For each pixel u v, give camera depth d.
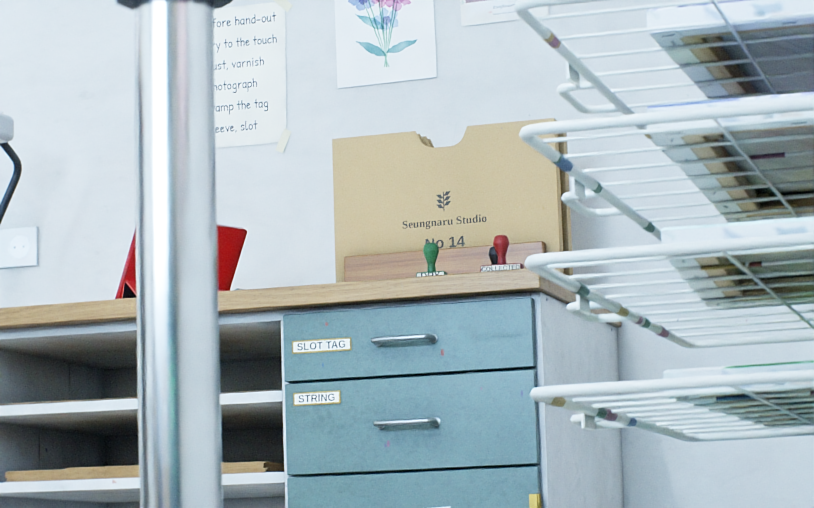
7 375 3.947
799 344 3.947
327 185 4.275
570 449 3.604
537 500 3.411
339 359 3.549
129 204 4.403
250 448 4.233
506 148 3.889
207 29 0.821
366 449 3.514
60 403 3.716
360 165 3.970
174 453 0.788
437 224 3.909
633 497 4.003
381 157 3.960
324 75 4.309
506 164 3.885
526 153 3.876
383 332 3.532
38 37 4.524
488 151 3.898
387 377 3.540
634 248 1.337
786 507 3.913
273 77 4.340
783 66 1.670
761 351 3.967
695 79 1.634
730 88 1.670
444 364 3.493
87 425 4.030
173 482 0.787
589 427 1.523
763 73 1.600
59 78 4.494
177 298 0.797
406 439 3.496
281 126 4.320
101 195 4.426
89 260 4.414
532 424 3.435
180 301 0.797
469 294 3.492
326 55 4.314
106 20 4.479
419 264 3.884
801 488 3.909
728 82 1.649
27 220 4.472
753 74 1.695
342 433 3.530
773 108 1.321
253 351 4.093
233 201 4.333
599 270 4.083
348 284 3.540
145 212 0.806
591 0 1.368
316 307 3.595
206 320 0.801
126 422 3.978
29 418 3.824
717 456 3.965
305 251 4.271
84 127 4.460
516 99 4.179
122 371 4.340
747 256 1.519
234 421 4.025
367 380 3.530
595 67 4.139
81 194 4.441
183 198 0.803
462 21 4.231
